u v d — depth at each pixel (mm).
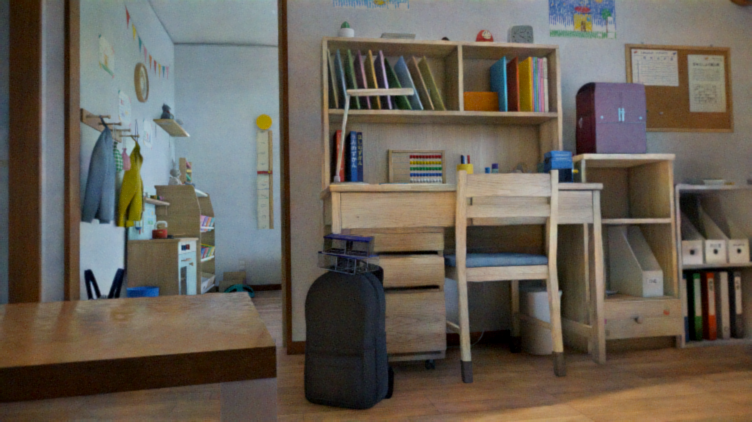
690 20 2986
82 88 2891
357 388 1723
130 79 3805
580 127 2657
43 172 2408
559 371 2092
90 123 2946
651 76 2917
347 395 1722
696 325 2589
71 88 2467
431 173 2570
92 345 652
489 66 2762
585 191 2283
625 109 2567
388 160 2543
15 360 581
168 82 5069
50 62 2450
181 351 608
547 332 2457
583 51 2875
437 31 2750
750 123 3021
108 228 3283
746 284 2653
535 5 2842
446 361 2371
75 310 961
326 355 1775
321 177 2626
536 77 2600
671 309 2504
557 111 2602
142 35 4151
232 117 5409
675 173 2934
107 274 3252
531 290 2634
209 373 607
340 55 2641
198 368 604
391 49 2576
